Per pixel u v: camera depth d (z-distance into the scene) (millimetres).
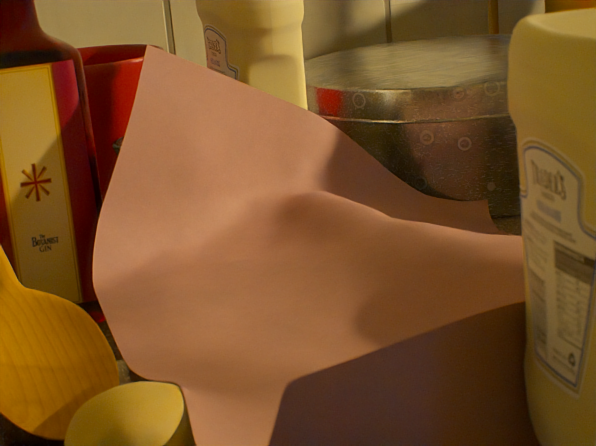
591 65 321
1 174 582
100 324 611
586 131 325
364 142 727
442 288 518
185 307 539
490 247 529
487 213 713
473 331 382
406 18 925
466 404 383
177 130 600
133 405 419
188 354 506
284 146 651
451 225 693
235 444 418
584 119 325
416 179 718
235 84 623
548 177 352
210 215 619
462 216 706
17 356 506
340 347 506
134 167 588
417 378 368
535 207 366
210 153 615
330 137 670
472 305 501
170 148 598
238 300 546
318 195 635
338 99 729
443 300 512
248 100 630
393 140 717
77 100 587
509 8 952
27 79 577
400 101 708
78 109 588
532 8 959
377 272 545
